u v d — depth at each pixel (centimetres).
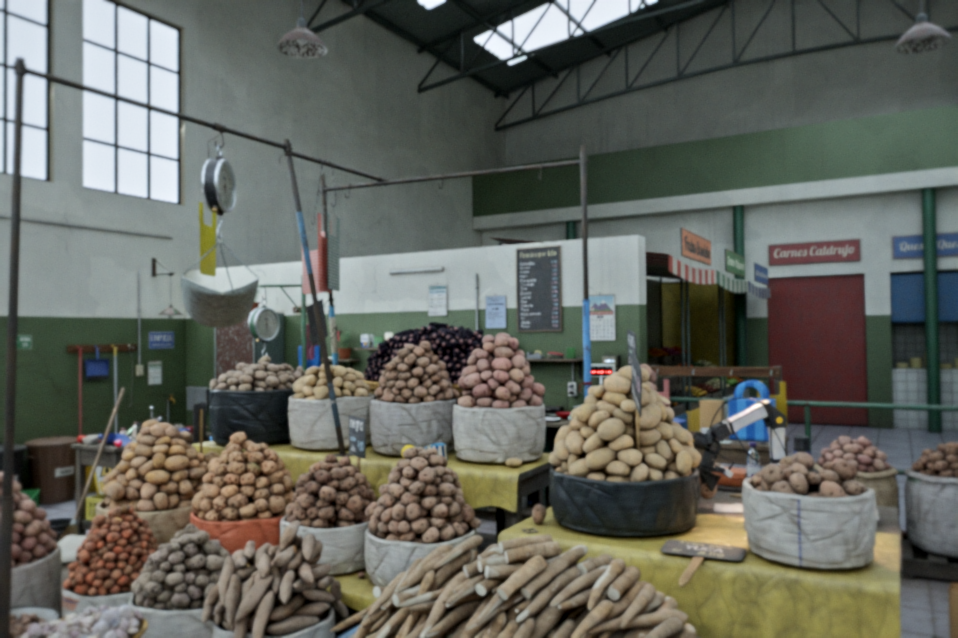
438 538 316.9
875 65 1296.2
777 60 1376.3
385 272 752.6
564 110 1540.9
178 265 894.5
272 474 372.7
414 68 1349.1
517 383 375.3
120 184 840.5
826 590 230.8
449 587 248.2
